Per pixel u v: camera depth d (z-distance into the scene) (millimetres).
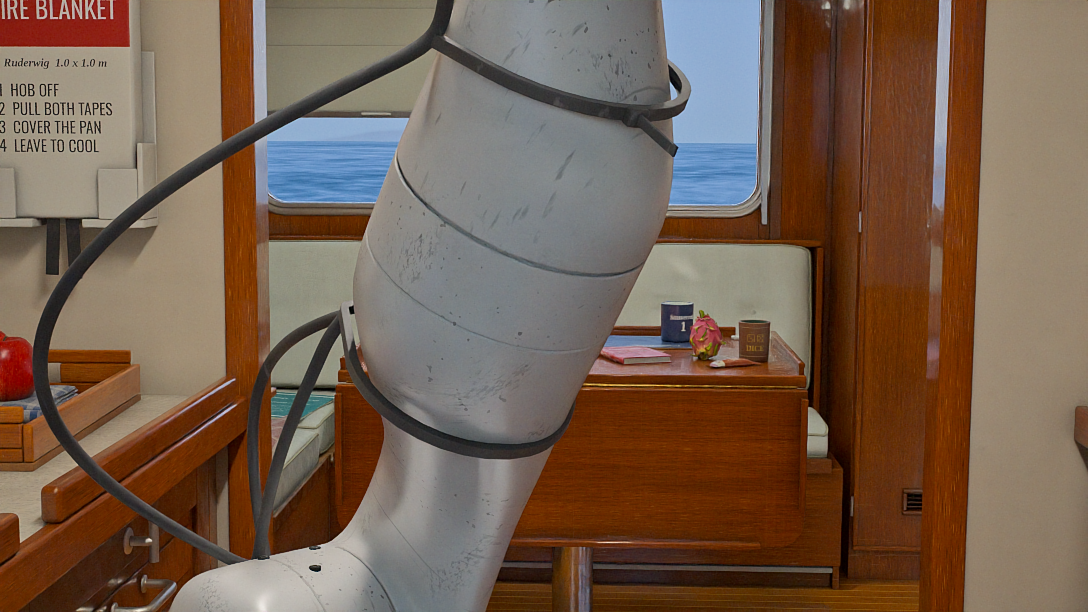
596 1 451
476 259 467
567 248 465
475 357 483
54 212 1790
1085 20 1759
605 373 3194
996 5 1762
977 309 1802
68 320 1854
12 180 1777
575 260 468
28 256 1848
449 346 482
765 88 4498
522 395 496
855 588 4119
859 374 4115
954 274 1793
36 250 1846
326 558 597
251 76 1805
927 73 4022
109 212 1776
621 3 457
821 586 4136
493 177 456
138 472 1422
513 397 496
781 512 3178
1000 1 1761
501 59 448
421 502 562
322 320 572
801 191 4569
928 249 4074
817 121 4544
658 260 4488
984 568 1837
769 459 3167
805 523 4074
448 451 522
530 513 3203
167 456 1512
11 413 1419
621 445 3178
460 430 508
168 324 1849
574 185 457
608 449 3180
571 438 3181
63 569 1223
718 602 3987
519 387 493
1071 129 1773
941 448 1817
